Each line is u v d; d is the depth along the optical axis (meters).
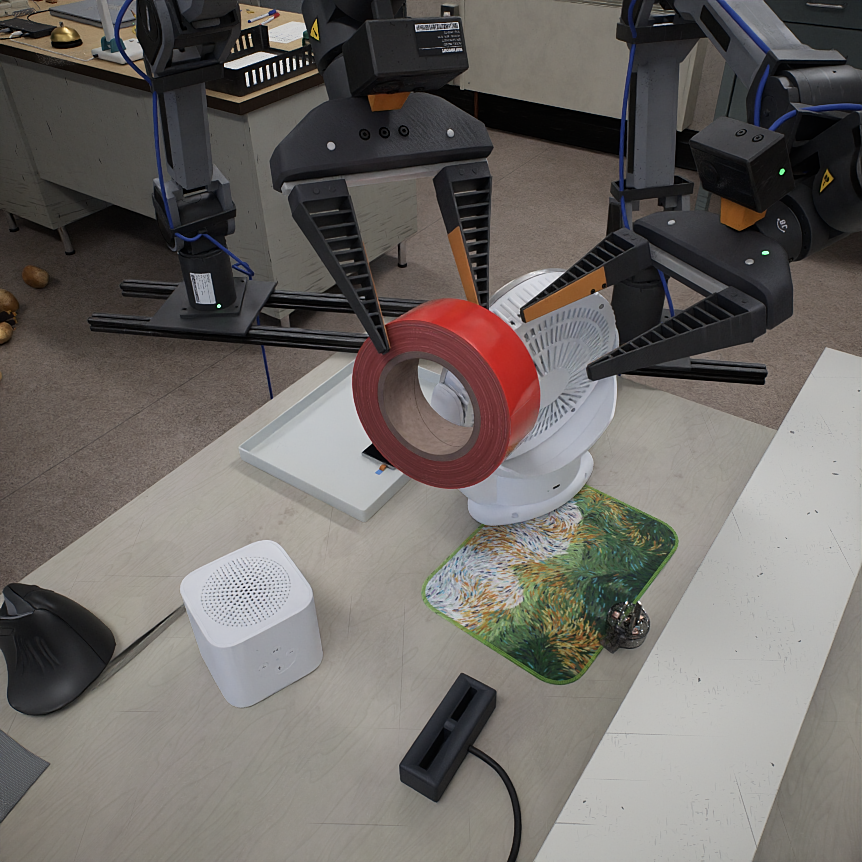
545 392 0.751
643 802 0.479
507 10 3.449
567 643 0.706
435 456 0.598
